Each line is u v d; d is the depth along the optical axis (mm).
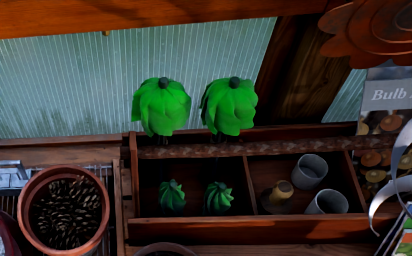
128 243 1017
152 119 798
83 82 993
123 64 937
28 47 903
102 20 731
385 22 603
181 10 707
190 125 1125
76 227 971
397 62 669
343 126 923
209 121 799
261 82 938
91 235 958
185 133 969
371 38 629
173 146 839
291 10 699
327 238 922
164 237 952
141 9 708
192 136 976
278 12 703
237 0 686
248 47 880
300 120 956
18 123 1145
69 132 1174
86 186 983
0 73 976
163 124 795
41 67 954
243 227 886
